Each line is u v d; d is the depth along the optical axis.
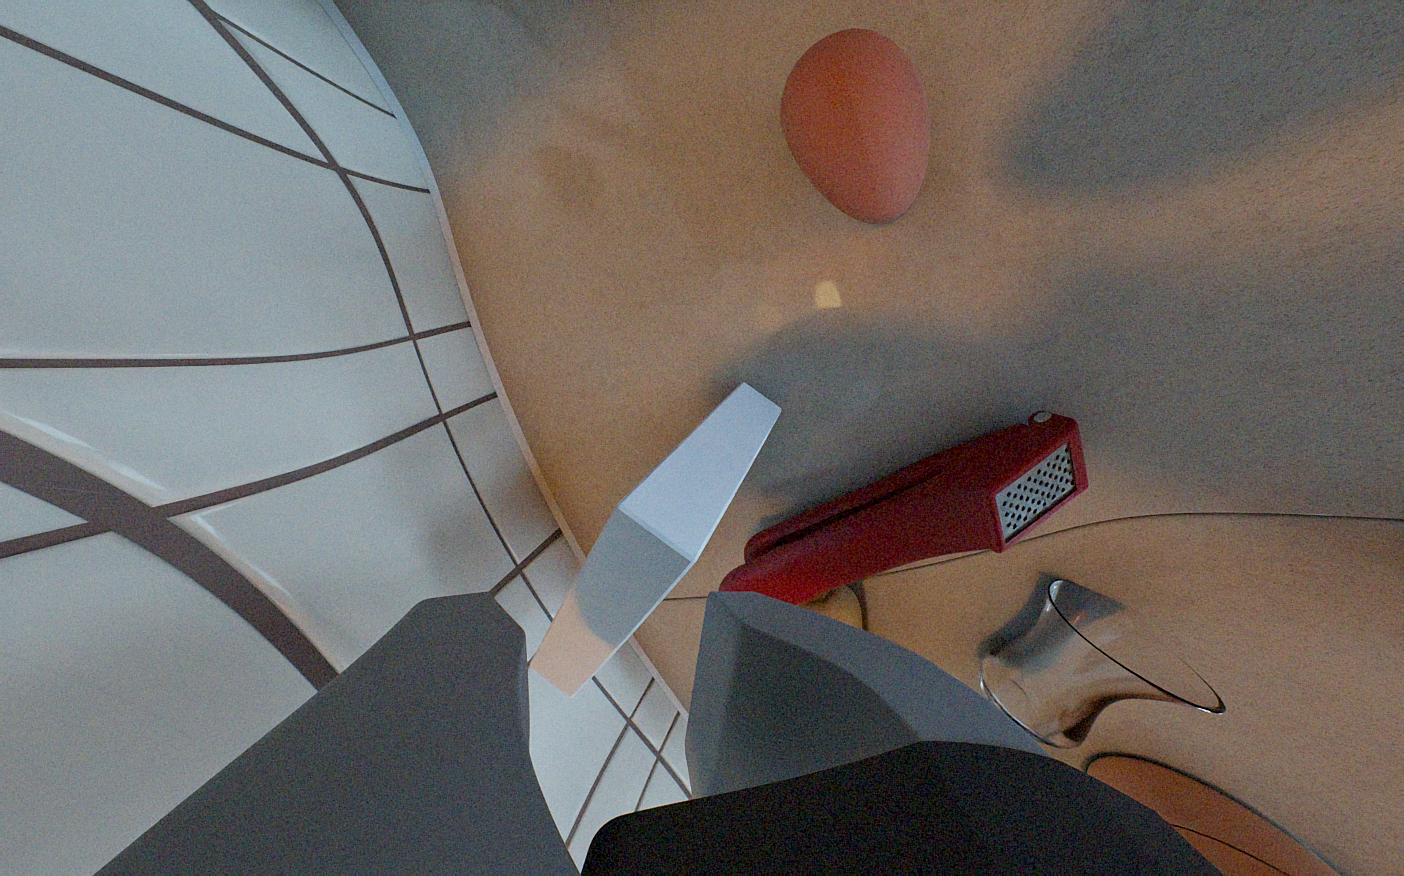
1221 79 0.129
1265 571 0.170
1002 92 0.140
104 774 0.120
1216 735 0.203
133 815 0.122
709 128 0.182
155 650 0.124
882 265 0.182
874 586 0.236
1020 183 0.149
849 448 0.215
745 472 0.151
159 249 0.143
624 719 0.277
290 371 0.154
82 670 0.119
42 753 0.116
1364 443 0.149
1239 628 0.181
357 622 0.152
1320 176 0.131
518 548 0.253
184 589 0.127
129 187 0.145
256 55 0.186
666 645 0.310
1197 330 0.147
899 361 0.194
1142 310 0.149
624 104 0.188
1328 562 0.164
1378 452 0.150
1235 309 0.143
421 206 0.231
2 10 0.149
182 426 0.133
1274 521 0.163
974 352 0.181
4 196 0.133
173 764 0.125
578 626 0.131
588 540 0.294
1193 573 0.178
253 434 0.142
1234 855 0.196
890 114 0.114
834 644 0.065
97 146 0.146
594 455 0.266
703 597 0.280
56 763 0.117
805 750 0.058
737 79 0.170
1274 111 0.129
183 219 0.149
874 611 0.242
